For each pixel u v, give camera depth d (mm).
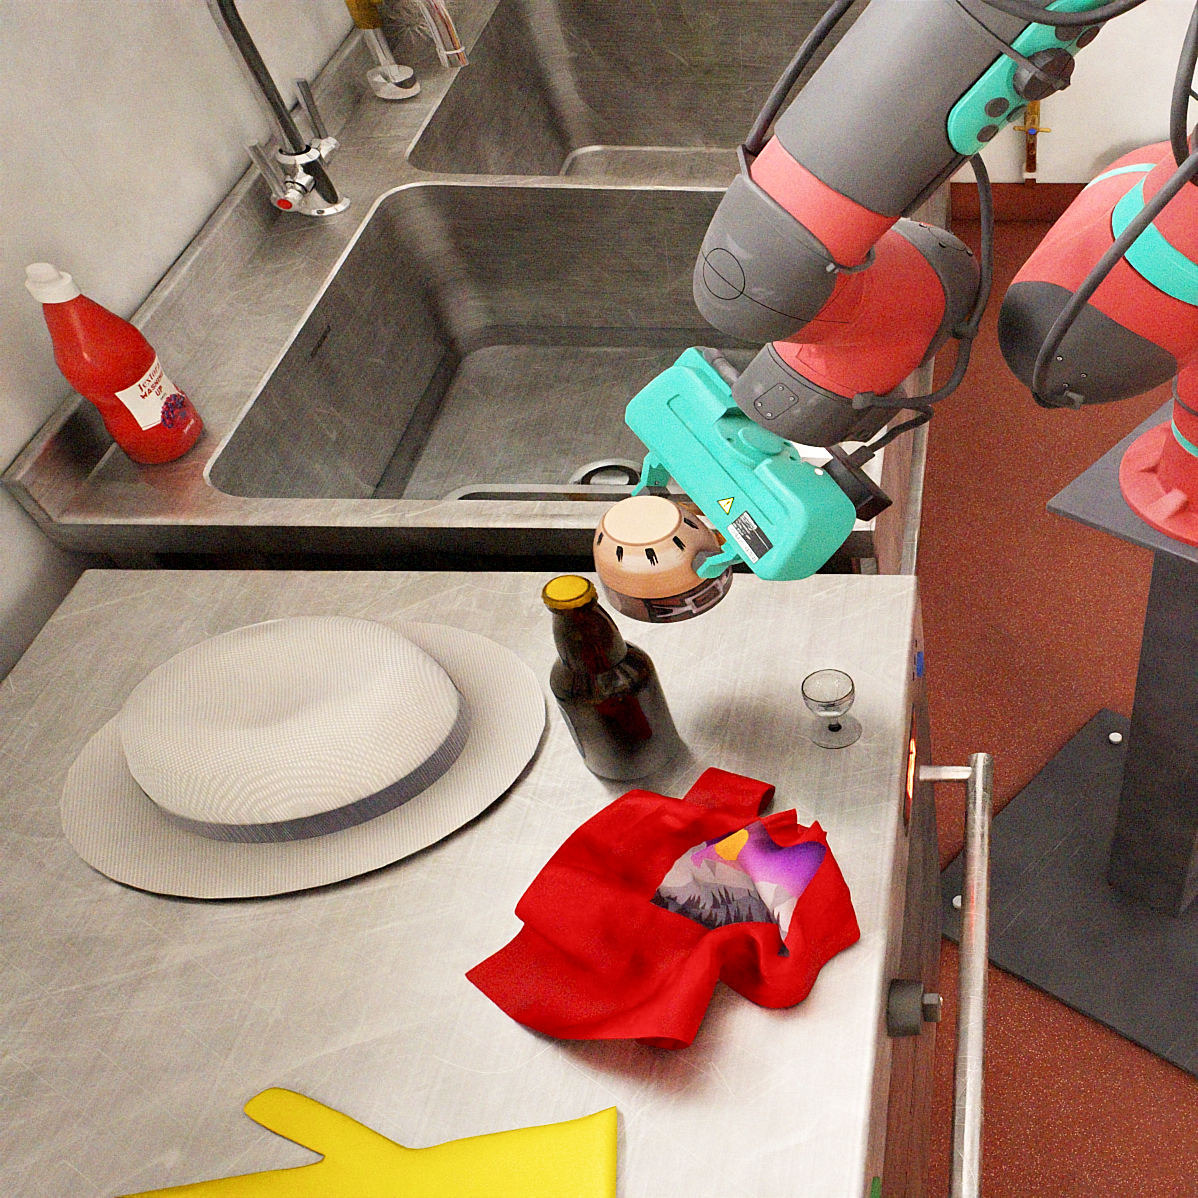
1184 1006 1830
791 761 1089
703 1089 908
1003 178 3153
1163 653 1478
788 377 927
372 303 1658
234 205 1568
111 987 966
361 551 1316
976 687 2227
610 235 1768
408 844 1031
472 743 1099
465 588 1226
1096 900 1939
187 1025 945
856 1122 892
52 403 1313
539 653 1171
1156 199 647
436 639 1174
